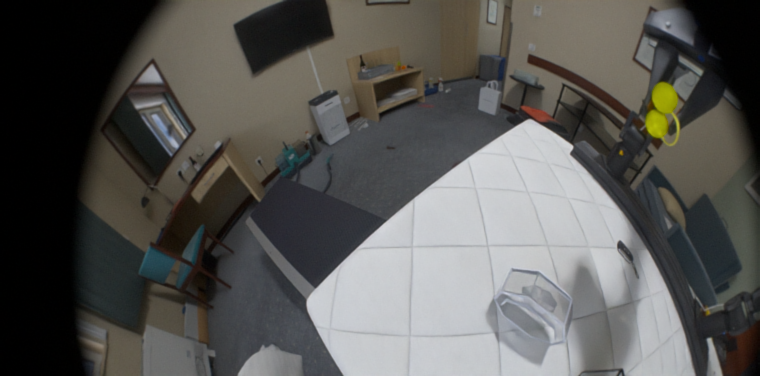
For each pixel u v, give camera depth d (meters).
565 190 0.307
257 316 0.885
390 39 1.380
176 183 0.541
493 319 0.213
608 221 0.267
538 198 0.296
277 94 1.037
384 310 0.229
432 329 0.215
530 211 0.283
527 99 1.567
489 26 1.847
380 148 1.514
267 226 0.675
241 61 0.509
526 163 0.345
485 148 0.372
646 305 0.171
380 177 1.314
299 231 0.631
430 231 0.275
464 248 0.259
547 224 0.269
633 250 0.228
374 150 1.508
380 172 1.343
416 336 0.212
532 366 0.181
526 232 0.265
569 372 0.166
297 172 1.407
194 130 0.496
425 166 1.334
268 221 0.689
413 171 1.315
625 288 0.198
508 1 1.385
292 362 0.399
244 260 1.105
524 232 0.265
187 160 0.569
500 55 2.614
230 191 1.179
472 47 2.135
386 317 0.224
